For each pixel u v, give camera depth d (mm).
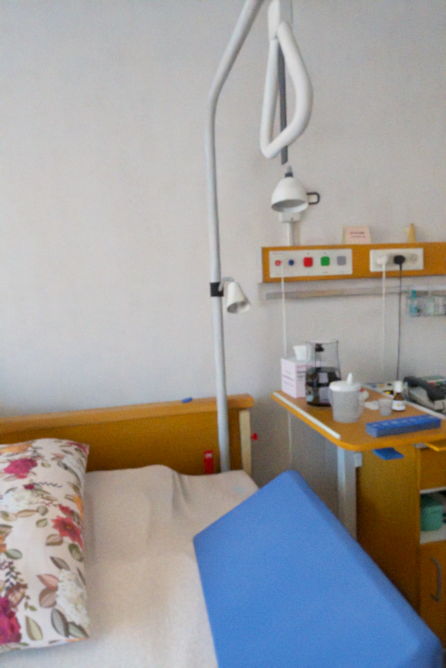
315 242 1685
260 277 1603
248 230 1625
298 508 854
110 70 1475
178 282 1588
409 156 1735
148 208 1542
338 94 1650
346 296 1733
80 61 1453
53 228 1483
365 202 1713
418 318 1810
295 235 1665
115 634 740
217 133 1569
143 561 902
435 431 1078
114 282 1541
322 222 1683
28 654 709
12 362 1494
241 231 1620
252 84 1579
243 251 1628
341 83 1649
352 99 1663
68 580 742
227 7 1536
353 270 1669
